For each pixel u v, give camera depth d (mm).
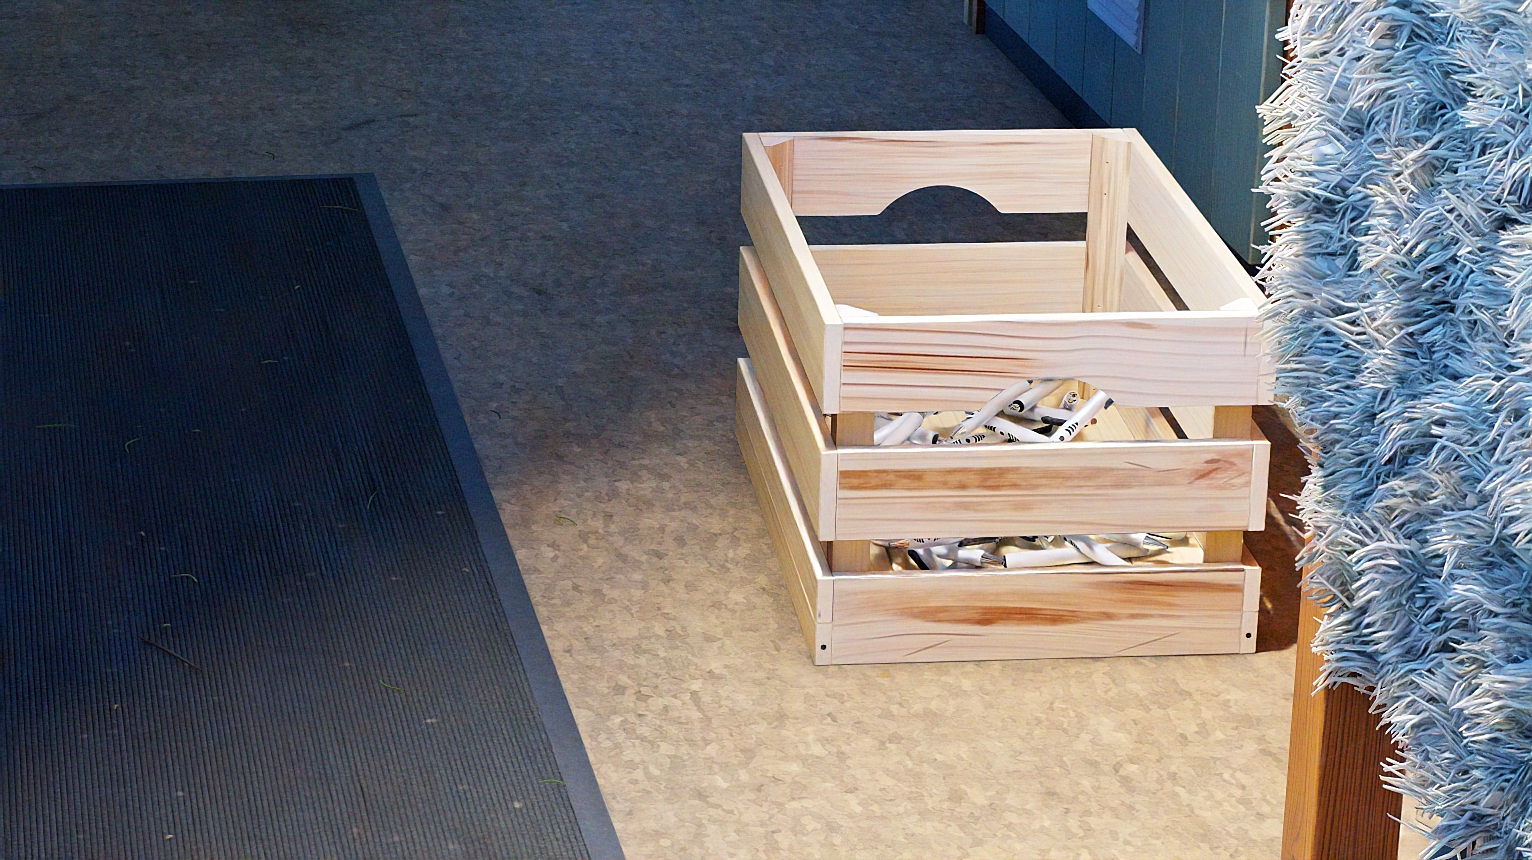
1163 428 3010
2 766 2539
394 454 3085
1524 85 1456
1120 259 3110
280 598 2809
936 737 2629
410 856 2433
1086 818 2519
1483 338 1530
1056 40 3975
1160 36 3621
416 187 3775
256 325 3367
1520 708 1497
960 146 3088
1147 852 2475
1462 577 1603
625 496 3028
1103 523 2724
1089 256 3125
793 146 3065
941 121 4037
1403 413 1604
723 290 3504
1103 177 3097
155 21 4336
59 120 3960
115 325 3358
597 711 2654
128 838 2446
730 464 3098
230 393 3206
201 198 3706
